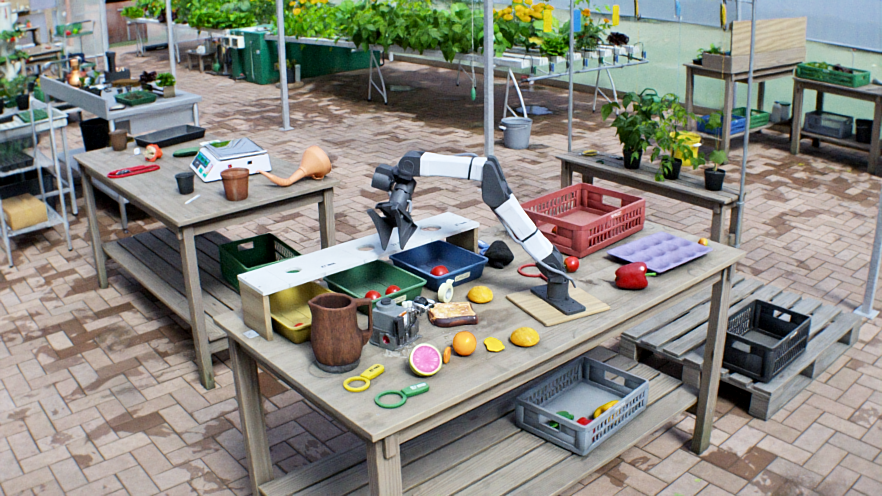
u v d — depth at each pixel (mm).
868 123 6890
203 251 4434
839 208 5801
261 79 10856
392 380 2017
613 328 2395
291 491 2502
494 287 2535
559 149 7387
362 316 2355
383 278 2584
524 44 8582
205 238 4649
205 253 4416
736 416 3281
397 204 2263
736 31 6490
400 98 9704
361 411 1884
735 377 3307
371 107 9243
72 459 2996
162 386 3560
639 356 3738
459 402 2018
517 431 2828
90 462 2986
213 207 3376
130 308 4331
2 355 3784
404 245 2306
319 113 9011
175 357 3816
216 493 2849
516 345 2181
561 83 10222
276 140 7883
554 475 2577
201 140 4520
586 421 2719
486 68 5892
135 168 3935
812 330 3674
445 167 2306
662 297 2465
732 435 3156
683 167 6816
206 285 3996
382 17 8914
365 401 1925
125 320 4193
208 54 12219
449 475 2589
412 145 7564
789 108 7619
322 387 1985
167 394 3495
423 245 2711
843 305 4240
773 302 3977
